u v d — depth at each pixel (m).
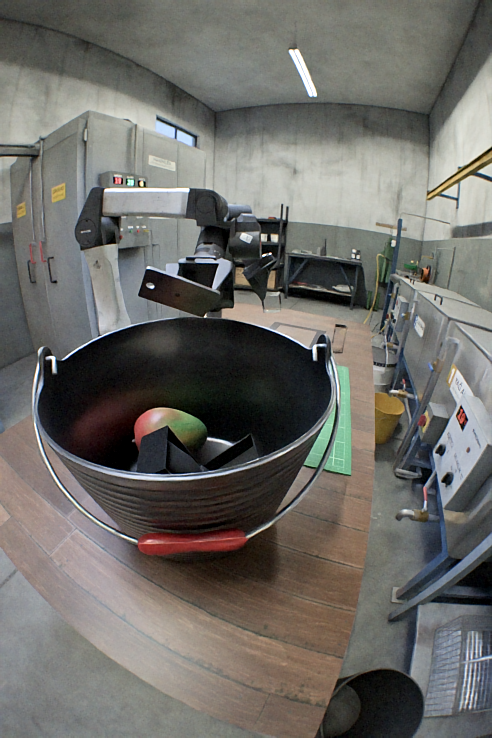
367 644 0.603
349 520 0.359
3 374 2.205
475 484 0.524
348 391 0.685
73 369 0.329
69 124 1.198
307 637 0.215
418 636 0.465
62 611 0.215
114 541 0.319
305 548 0.324
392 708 0.286
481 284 1.769
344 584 0.271
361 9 0.893
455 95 1.496
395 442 1.580
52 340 2.272
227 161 4.742
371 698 0.378
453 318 1.021
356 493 0.404
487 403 0.601
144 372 0.439
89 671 0.488
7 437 0.471
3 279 2.092
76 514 0.347
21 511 0.328
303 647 0.205
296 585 0.277
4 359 2.322
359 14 0.984
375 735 0.228
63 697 0.367
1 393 1.908
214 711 0.139
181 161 2.229
